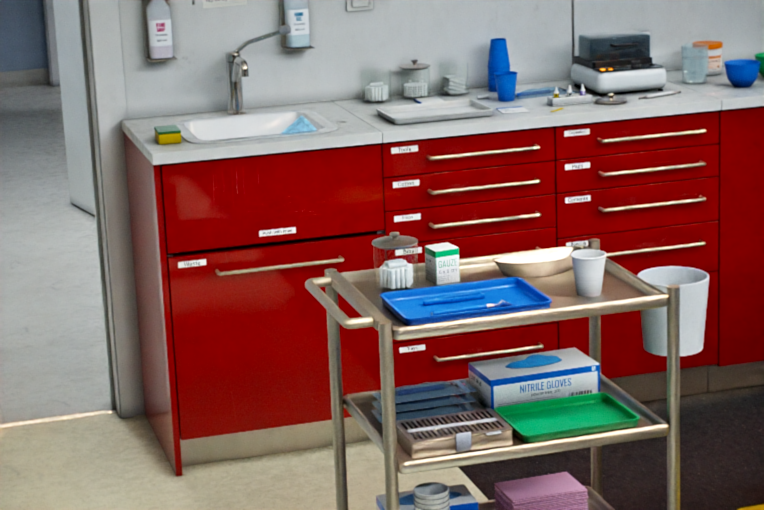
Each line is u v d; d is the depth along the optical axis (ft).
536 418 12.009
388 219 16.473
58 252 24.536
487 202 16.703
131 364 17.928
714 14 18.813
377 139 16.228
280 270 16.294
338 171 16.223
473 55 18.186
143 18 17.167
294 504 15.745
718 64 18.377
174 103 17.458
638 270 17.293
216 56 17.466
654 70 17.565
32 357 20.086
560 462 16.439
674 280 12.407
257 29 17.517
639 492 15.693
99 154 17.397
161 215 15.880
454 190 16.457
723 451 16.538
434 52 18.066
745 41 18.982
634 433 11.584
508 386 12.157
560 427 11.828
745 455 16.422
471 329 11.103
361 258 16.482
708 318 17.623
